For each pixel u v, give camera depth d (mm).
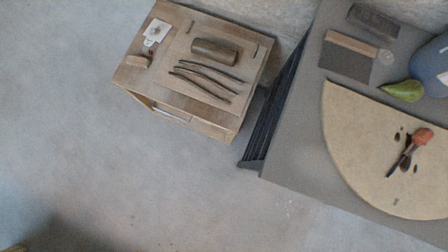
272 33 890
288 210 1334
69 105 1419
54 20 1531
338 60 533
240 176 1366
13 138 1371
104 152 1371
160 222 1306
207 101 789
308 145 500
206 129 1280
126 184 1341
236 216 1323
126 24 1531
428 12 522
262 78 1344
